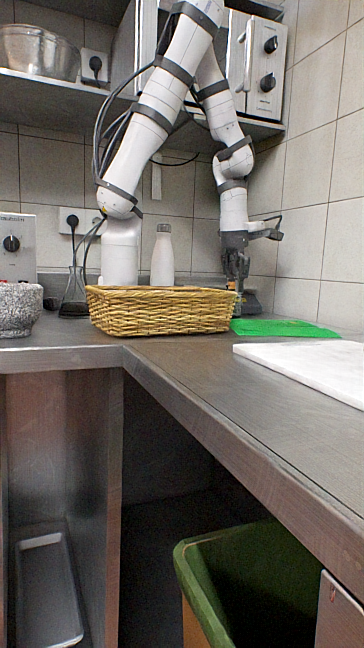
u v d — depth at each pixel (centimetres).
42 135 128.9
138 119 89.9
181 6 84.0
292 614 82.9
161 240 115.4
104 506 82.4
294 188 119.1
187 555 71.6
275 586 80.5
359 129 97.0
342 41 101.6
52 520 142.4
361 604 23.5
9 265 86.3
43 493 139.6
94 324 88.0
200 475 162.9
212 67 94.3
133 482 152.0
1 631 75.7
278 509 30.0
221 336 83.2
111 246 96.5
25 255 87.2
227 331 89.8
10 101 107.5
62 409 137.4
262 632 80.4
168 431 154.2
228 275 113.7
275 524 79.2
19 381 130.6
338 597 24.7
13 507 136.5
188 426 45.1
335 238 104.5
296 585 82.5
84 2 120.4
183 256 153.4
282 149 123.9
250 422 38.1
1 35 96.9
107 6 121.7
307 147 113.7
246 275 107.0
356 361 60.4
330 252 106.2
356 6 97.5
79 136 133.0
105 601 83.1
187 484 161.2
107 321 77.7
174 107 90.0
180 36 85.0
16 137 126.3
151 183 144.0
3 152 125.6
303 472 29.2
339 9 102.4
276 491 30.2
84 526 106.9
